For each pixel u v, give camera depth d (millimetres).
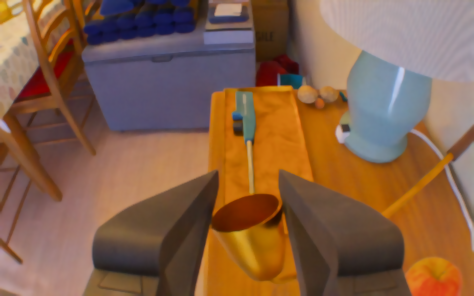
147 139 1623
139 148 1581
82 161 1533
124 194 1385
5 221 1260
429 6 217
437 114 495
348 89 427
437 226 369
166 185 1415
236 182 446
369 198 415
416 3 223
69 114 1326
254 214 151
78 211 1319
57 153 1581
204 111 1511
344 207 88
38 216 1292
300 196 103
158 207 92
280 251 130
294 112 542
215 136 512
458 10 206
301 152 479
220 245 381
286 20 1824
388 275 65
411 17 234
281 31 1887
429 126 527
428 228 369
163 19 1204
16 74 949
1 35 1056
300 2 1653
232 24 1211
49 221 1275
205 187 118
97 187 1415
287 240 381
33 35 991
